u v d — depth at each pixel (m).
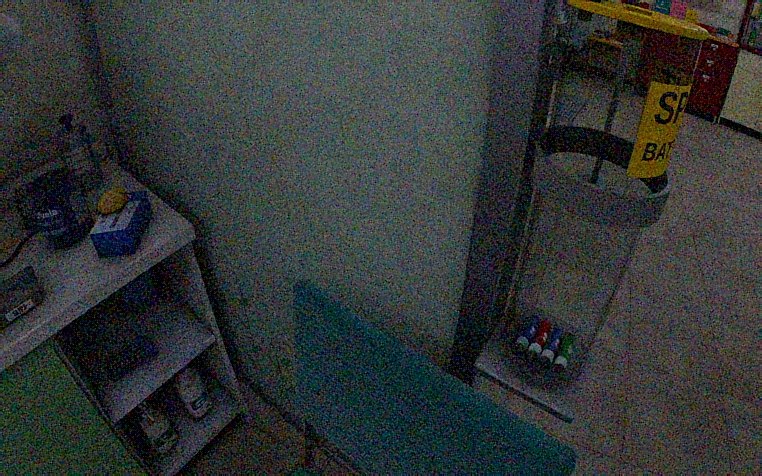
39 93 0.847
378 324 0.609
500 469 0.387
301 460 1.169
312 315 0.513
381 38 0.388
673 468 1.087
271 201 0.646
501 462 0.383
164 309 1.052
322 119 0.491
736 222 2.254
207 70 0.605
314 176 0.549
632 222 0.270
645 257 1.958
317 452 1.193
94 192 0.897
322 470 1.147
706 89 3.759
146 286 1.024
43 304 0.595
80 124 0.863
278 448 1.195
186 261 0.878
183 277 0.953
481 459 0.400
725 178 2.770
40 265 0.675
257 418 1.273
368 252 0.548
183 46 0.622
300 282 0.527
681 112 0.240
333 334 0.496
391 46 0.385
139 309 1.032
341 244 0.578
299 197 0.592
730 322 1.573
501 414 0.382
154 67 0.724
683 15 3.834
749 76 3.442
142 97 0.823
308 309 0.515
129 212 0.726
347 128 0.472
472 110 0.364
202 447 1.072
